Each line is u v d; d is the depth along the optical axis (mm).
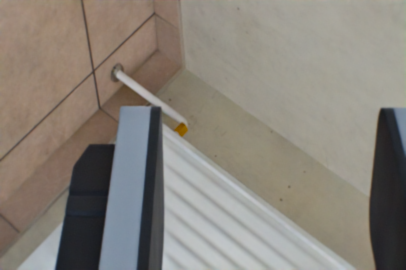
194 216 1704
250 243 1666
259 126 1921
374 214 152
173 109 1965
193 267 1645
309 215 1778
